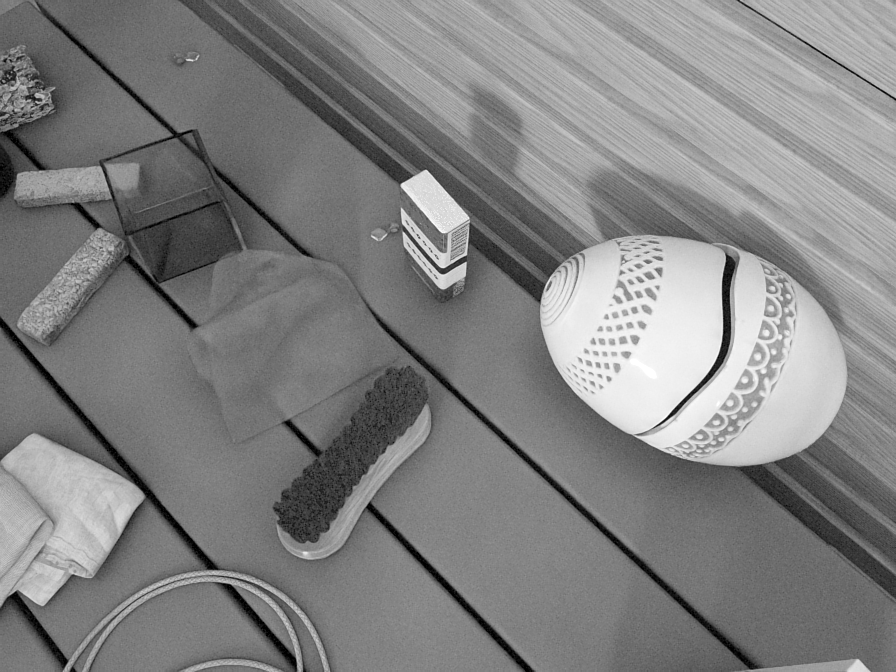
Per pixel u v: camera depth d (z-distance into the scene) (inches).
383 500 22.79
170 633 21.18
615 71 21.58
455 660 20.99
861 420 23.87
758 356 18.73
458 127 29.80
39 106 28.12
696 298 19.40
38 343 24.77
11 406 23.87
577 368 20.68
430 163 33.52
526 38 23.67
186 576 21.68
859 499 27.06
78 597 21.54
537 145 26.71
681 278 19.63
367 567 21.98
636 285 19.66
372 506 23.12
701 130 20.70
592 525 22.59
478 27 24.70
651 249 20.33
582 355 20.32
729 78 18.86
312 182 27.54
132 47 30.11
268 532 22.36
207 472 23.08
